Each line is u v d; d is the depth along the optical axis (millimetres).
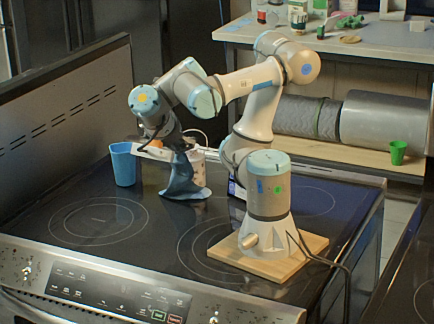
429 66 3324
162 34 3667
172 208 1826
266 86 1493
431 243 1649
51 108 1952
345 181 1927
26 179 1910
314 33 3610
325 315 1573
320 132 3876
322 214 1779
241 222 1755
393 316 1418
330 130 3843
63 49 3968
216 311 1456
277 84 1498
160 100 1523
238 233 1682
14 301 1652
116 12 3727
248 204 1576
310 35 3581
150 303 1507
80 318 1637
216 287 1509
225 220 1766
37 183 1952
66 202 1870
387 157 3753
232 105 3852
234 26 3763
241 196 1825
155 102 1516
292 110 3918
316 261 1596
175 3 3723
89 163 2147
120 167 1905
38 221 1786
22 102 1847
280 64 1481
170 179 1831
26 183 1912
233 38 3643
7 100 1802
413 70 4021
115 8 3720
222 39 3672
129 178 1926
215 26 4147
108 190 1922
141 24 3689
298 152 3837
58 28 3929
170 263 1605
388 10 3824
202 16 3994
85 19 3828
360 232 1741
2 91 1793
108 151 2225
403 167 3645
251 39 3602
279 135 4042
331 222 1744
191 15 3886
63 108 1997
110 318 1600
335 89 4266
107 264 1578
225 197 1870
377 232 1910
